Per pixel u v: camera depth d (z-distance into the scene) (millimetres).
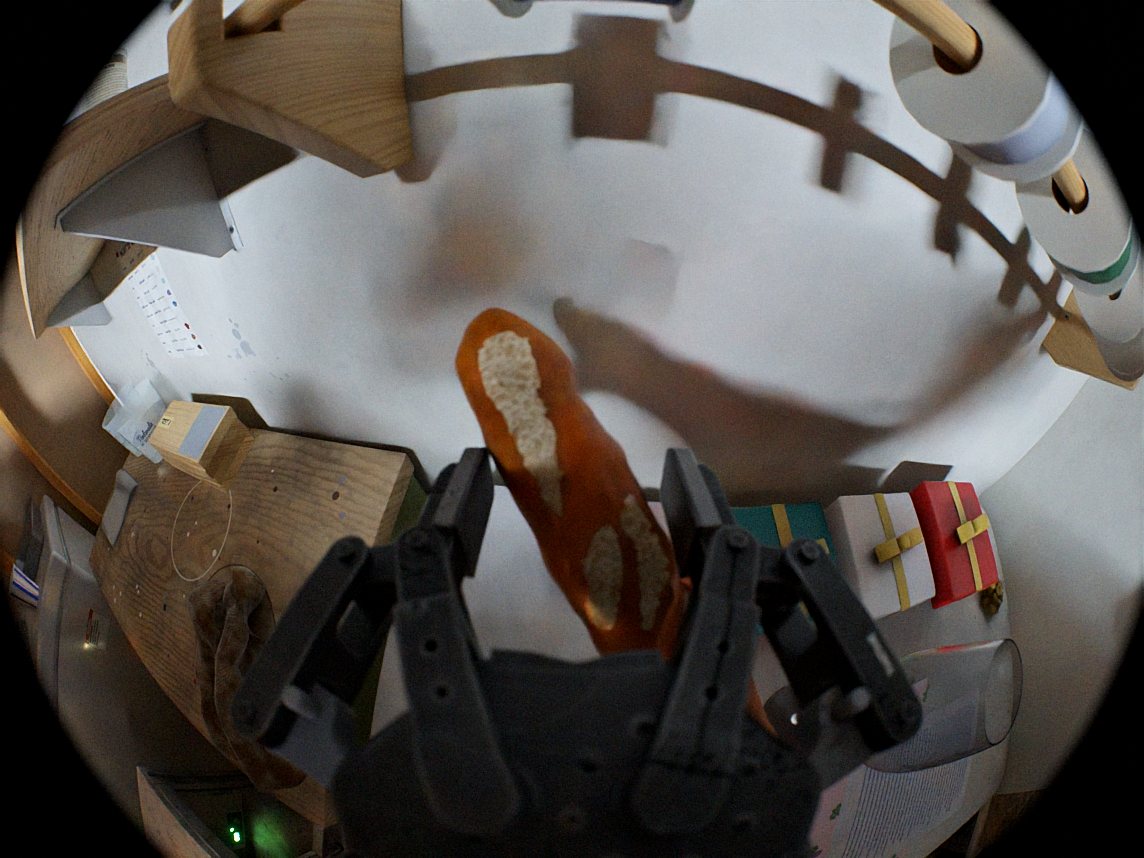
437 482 102
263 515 297
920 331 174
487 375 110
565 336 237
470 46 91
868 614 51
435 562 70
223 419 294
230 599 198
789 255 165
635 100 114
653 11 72
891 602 194
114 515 222
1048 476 174
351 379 292
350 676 57
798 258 165
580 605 98
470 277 205
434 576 67
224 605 196
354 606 76
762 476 346
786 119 104
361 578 67
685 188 148
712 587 65
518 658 54
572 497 102
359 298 220
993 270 106
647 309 213
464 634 55
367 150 103
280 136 63
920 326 171
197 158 88
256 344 260
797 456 313
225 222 147
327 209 160
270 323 238
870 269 154
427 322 236
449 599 58
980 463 277
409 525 392
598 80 108
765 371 237
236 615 189
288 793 112
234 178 122
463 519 87
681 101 111
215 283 194
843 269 161
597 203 162
